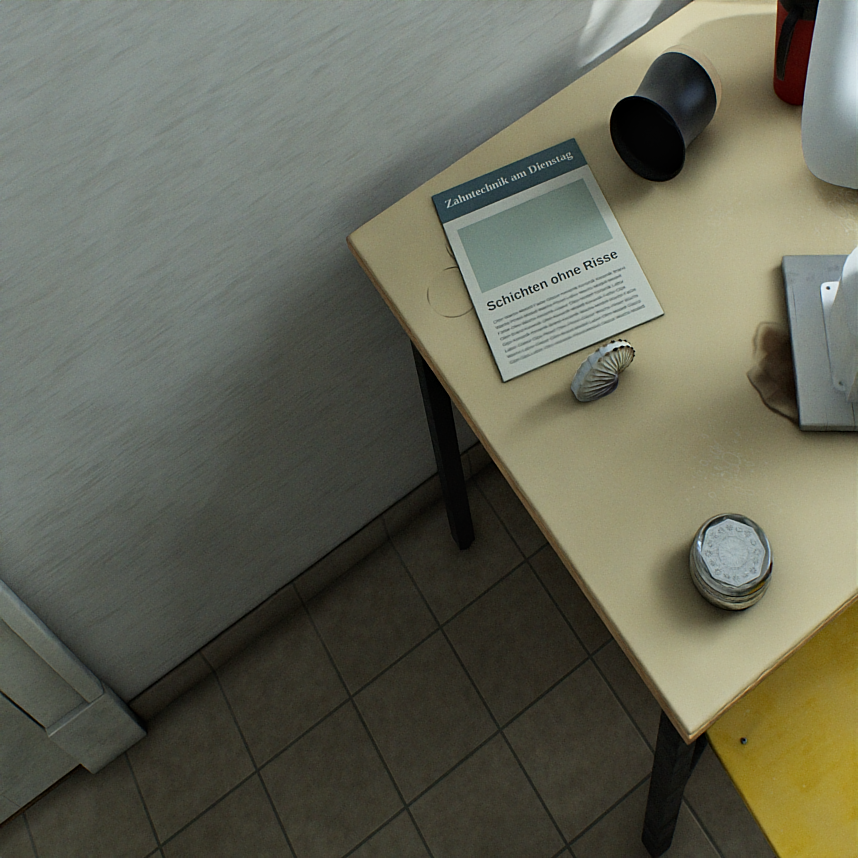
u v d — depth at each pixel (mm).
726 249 1232
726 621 1013
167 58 1081
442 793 1718
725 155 1304
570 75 1463
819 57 932
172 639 1759
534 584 1872
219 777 1789
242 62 1137
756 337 1165
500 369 1194
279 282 1381
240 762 1797
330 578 1923
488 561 1909
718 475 1090
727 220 1253
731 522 1024
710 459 1101
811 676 1267
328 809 1734
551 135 1367
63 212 1122
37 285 1161
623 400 1153
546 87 1450
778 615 1008
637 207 1285
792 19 1194
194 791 1784
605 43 1465
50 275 1163
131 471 1440
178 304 1301
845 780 1204
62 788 1824
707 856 1608
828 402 1097
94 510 1446
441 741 1760
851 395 1083
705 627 1013
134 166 1139
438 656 1834
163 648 1760
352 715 1806
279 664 1874
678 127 1216
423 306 1261
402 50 1258
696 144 1320
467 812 1696
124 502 1472
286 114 1216
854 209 1231
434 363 1220
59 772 1810
